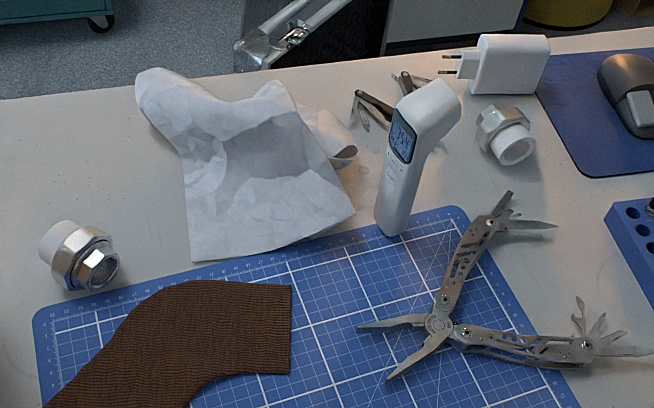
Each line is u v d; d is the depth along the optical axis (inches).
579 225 24.96
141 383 19.73
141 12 85.87
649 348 22.11
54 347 20.35
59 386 19.64
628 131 27.98
